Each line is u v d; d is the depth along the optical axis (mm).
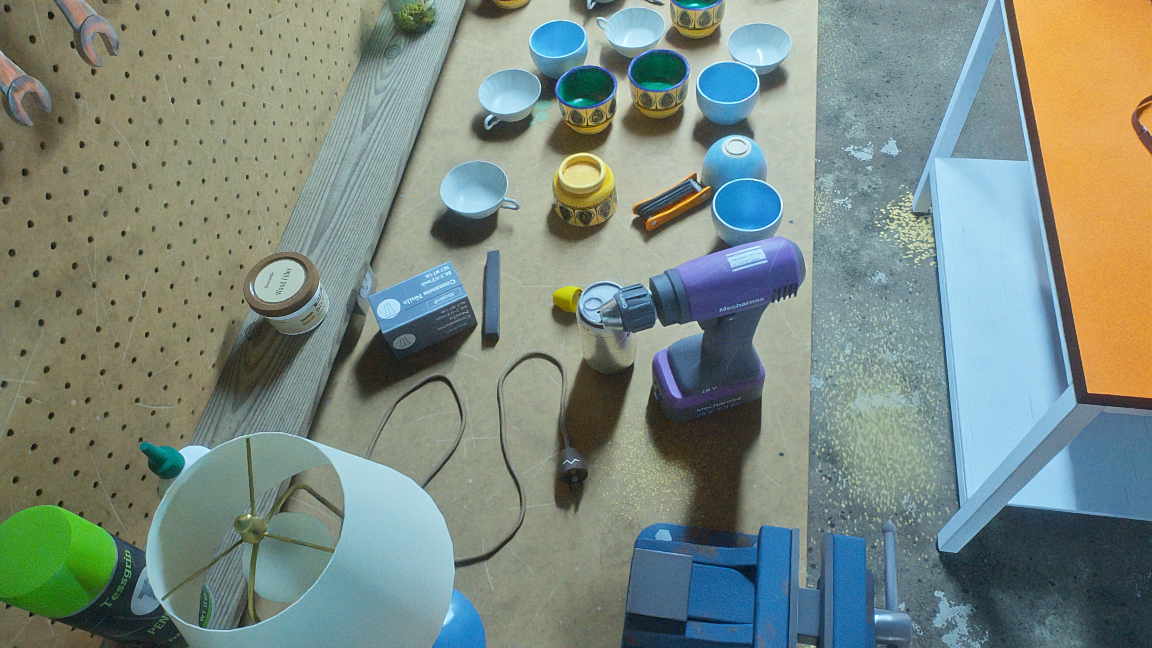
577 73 1202
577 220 1112
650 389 980
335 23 980
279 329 827
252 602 510
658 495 909
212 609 690
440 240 1134
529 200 1157
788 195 1116
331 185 943
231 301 822
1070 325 1136
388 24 1090
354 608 506
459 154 1219
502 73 1247
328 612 491
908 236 2147
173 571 549
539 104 1258
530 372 1008
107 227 648
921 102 2394
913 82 2440
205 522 594
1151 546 1679
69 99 600
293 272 810
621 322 774
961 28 2543
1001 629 1624
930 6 2610
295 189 924
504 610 859
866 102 2416
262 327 846
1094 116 1315
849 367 1962
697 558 781
